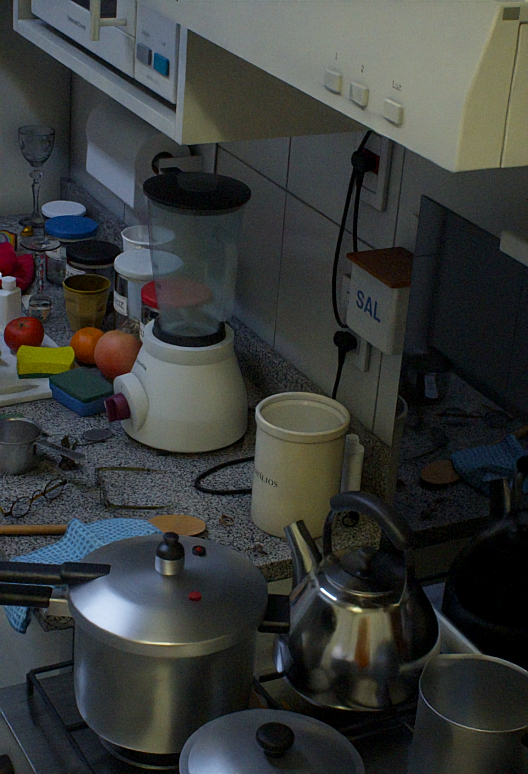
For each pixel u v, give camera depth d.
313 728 1.563
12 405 2.352
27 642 2.012
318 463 2.011
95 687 1.656
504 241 1.666
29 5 2.102
